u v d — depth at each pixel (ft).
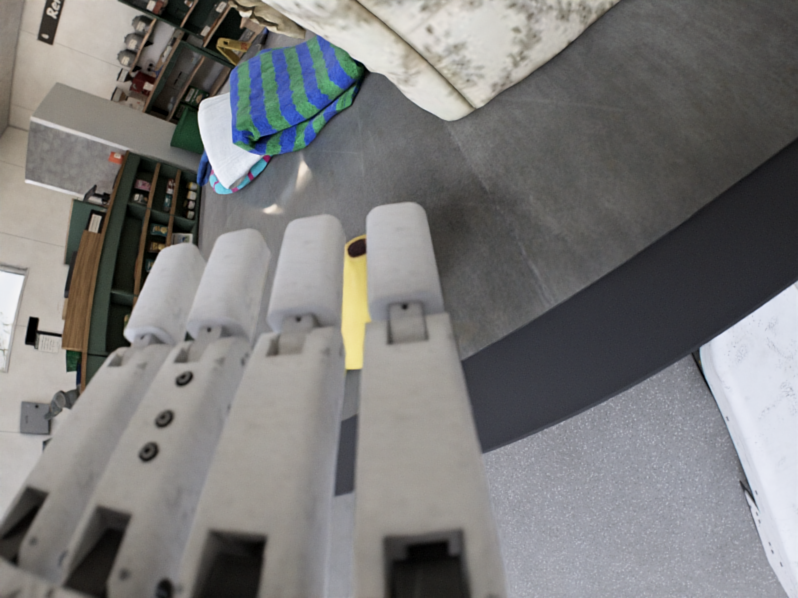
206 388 0.172
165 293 0.240
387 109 0.726
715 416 1.821
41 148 6.382
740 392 1.002
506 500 2.767
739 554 1.410
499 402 0.472
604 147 0.414
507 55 0.459
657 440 2.081
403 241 0.241
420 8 0.375
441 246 0.572
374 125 0.744
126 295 6.463
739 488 1.564
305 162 0.910
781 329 0.915
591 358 0.401
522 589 2.424
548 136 0.473
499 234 0.507
